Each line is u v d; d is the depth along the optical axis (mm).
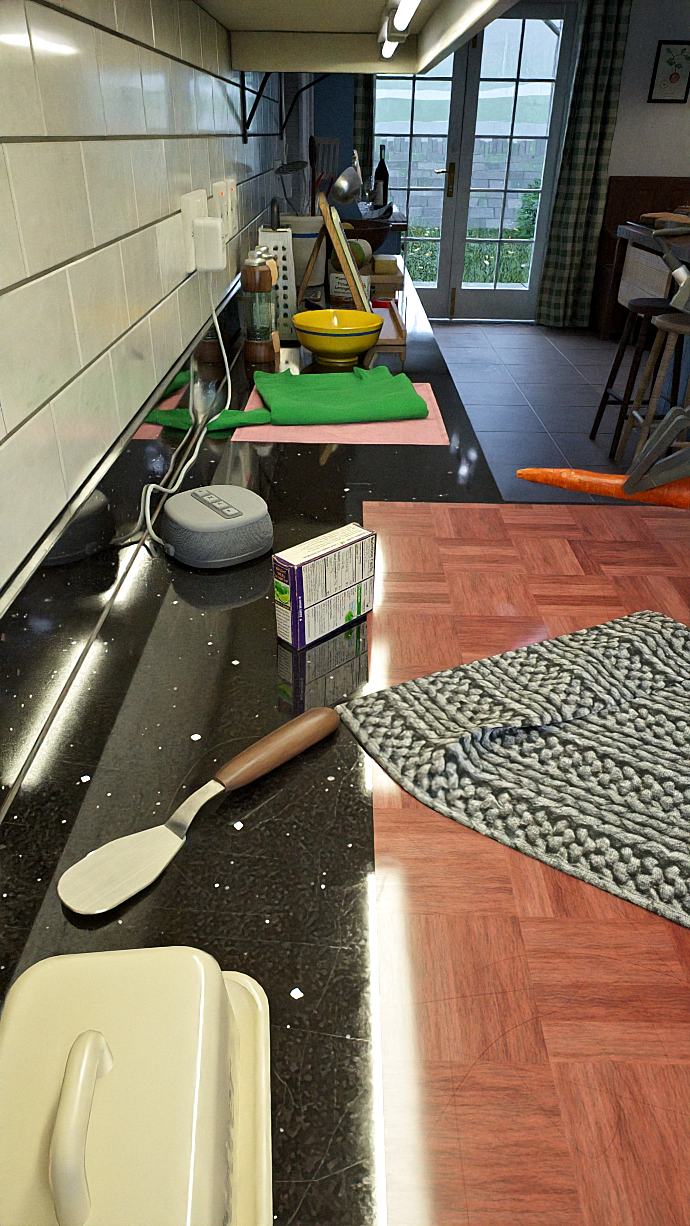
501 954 380
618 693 552
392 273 2091
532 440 3790
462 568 718
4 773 456
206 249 995
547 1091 326
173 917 395
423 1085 327
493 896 409
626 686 560
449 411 1129
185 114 974
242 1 1020
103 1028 283
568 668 573
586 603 668
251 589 680
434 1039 344
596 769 490
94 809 457
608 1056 339
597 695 547
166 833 439
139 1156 248
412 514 819
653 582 701
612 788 476
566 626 636
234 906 402
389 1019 351
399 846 436
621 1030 349
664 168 5533
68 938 384
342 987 365
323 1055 338
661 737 517
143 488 759
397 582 694
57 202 551
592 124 5275
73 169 582
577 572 715
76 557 572
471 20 728
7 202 471
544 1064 335
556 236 5695
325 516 813
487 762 494
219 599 665
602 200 5515
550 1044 343
